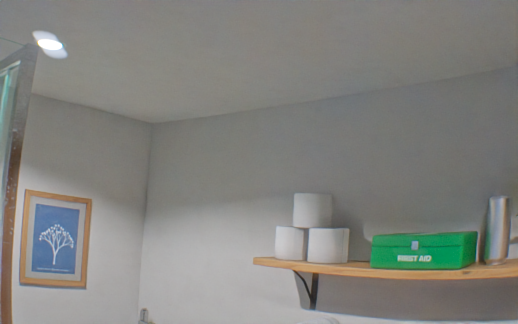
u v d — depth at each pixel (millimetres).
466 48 969
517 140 986
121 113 1980
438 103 1191
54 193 1739
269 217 1521
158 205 1968
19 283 1542
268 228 1510
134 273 1920
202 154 1847
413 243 963
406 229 1158
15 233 1585
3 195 773
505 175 987
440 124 1171
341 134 1405
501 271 768
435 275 886
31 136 1716
